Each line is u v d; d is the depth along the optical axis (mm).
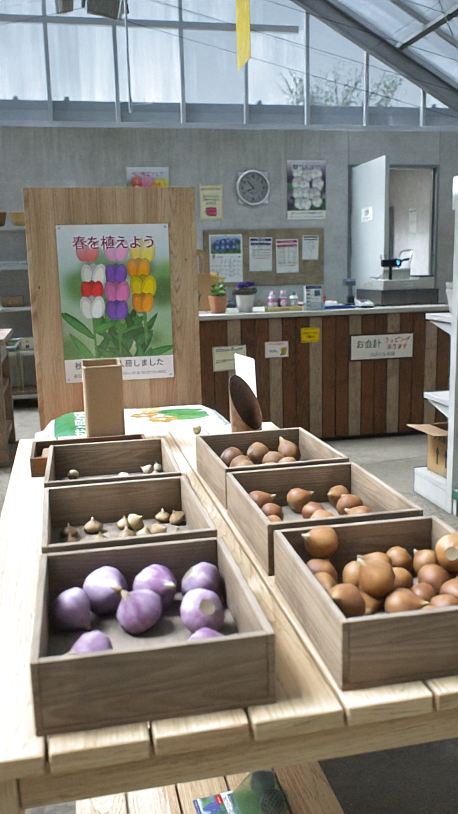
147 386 2999
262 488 1299
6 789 695
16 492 1459
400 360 4910
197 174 6610
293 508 1267
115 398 1739
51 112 6301
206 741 708
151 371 2987
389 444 4806
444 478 3628
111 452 1531
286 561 949
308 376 4797
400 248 9593
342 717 735
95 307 2896
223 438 1575
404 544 1040
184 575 980
